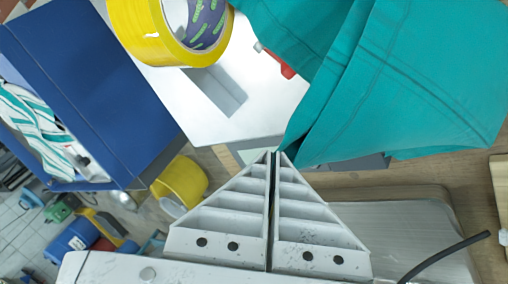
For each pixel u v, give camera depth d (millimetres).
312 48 287
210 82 393
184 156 2315
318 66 301
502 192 357
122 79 904
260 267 136
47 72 769
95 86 849
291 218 155
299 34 276
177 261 123
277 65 346
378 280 593
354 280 137
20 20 736
